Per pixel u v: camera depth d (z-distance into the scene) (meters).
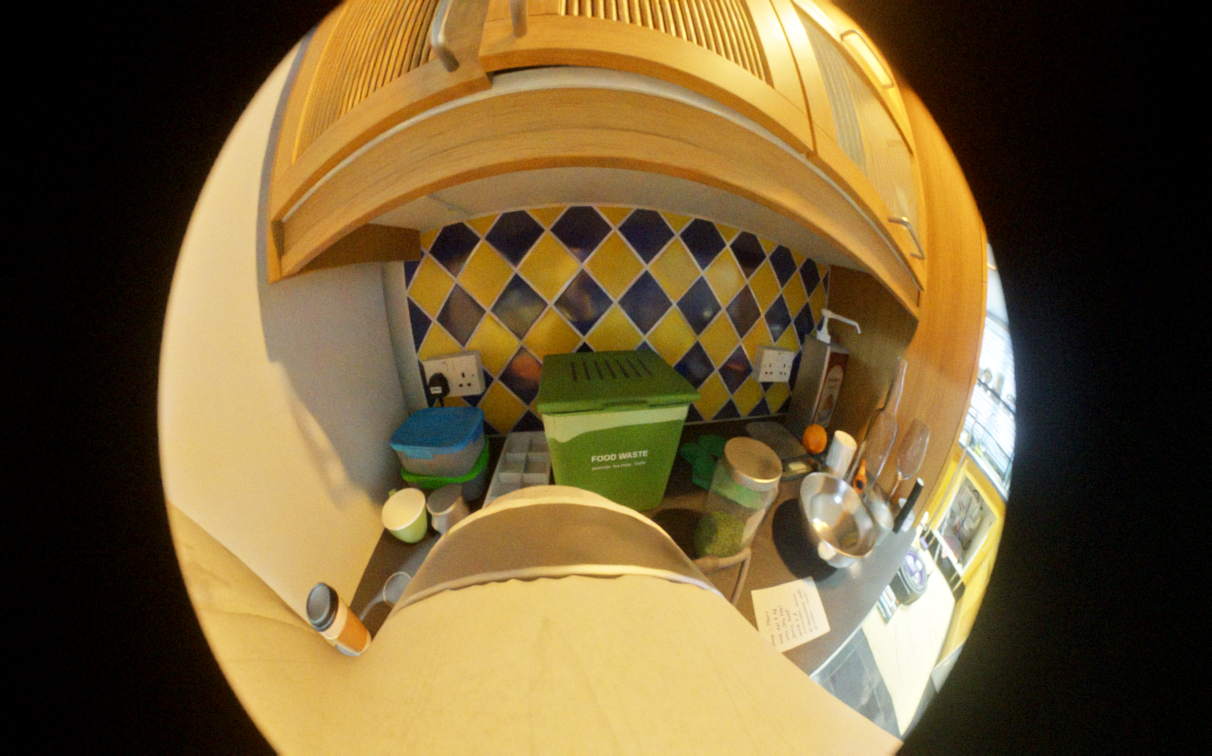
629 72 0.093
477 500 0.454
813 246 0.373
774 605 0.240
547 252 0.471
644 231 0.463
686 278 0.510
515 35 0.052
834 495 0.325
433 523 0.347
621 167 0.144
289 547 0.146
